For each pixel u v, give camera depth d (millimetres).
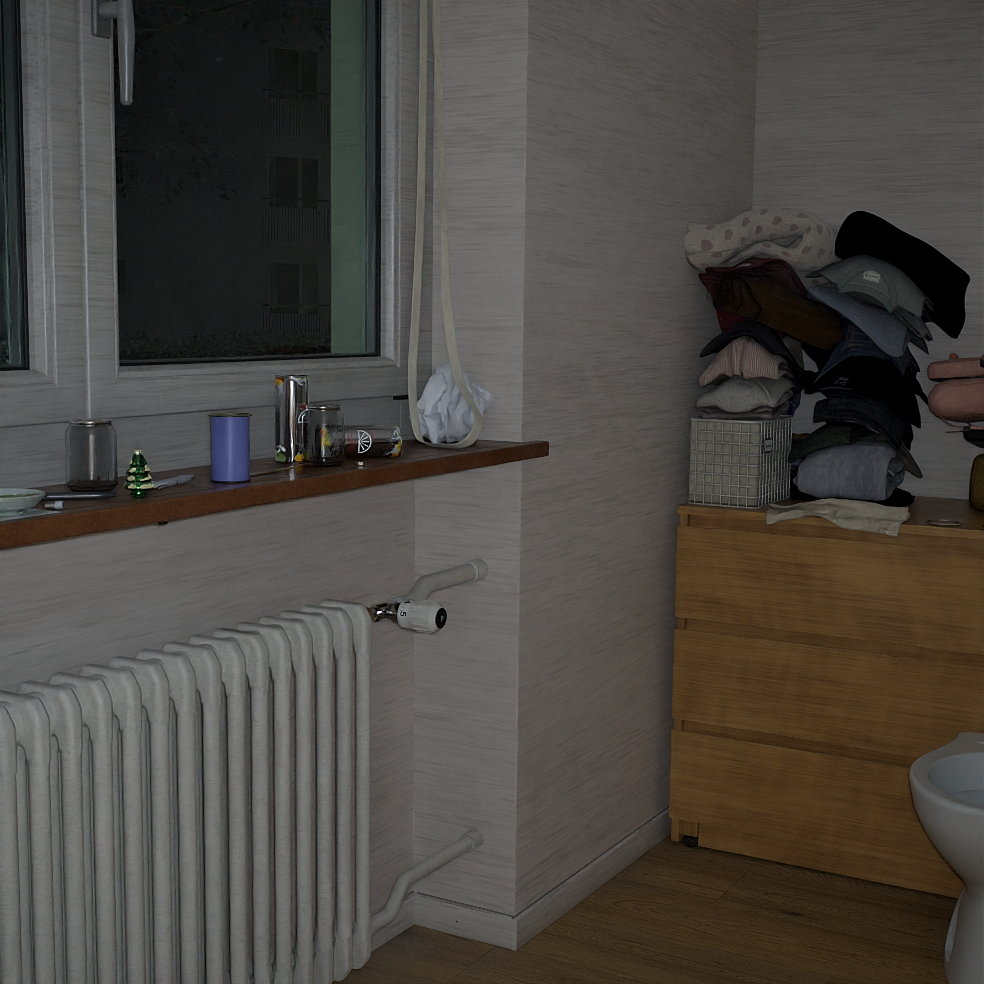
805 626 3114
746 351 3198
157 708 1933
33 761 1758
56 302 1915
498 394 2691
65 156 1910
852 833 3109
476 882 2827
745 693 3197
